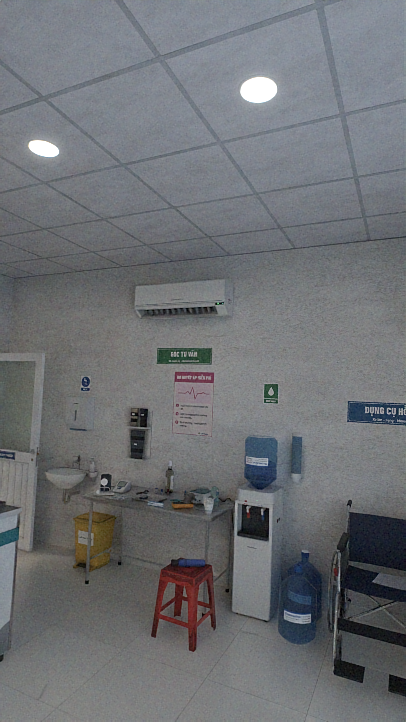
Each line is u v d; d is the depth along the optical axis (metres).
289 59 1.664
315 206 2.934
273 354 3.798
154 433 4.243
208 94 1.878
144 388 4.335
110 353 4.550
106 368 4.556
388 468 3.334
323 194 2.757
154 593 3.630
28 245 3.997
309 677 2.624
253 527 3.434
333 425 3.534
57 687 2.447
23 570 3.976
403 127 2.050
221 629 3.118
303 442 3.625
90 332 4.687
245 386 3.883
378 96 1.847
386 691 2.526
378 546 3.092
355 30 1.521
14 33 1.593
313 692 2.493
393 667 2.756
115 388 4.486
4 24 1.555
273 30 1.535
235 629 3.126
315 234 3.440
